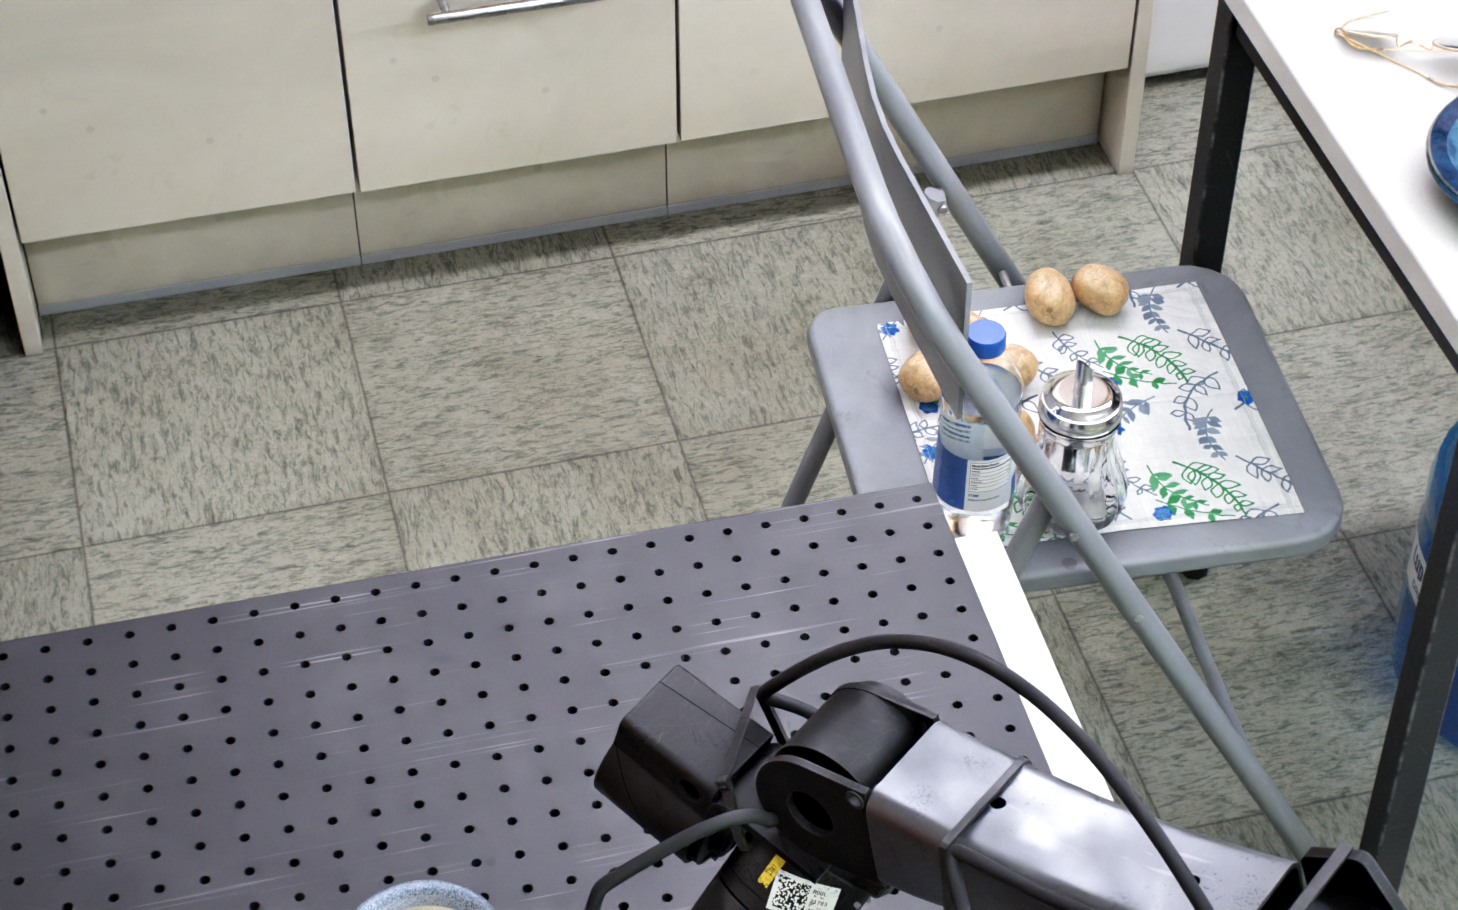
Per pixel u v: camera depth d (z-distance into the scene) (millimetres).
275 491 2945
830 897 1283
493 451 2987
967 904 1152
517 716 1773
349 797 1728
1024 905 1162
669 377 3068
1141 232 3239
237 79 2917
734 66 3063
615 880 1217
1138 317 2464
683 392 3051
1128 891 1139
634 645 1814
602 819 1715
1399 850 2428
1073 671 2767
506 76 2997
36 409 3033
